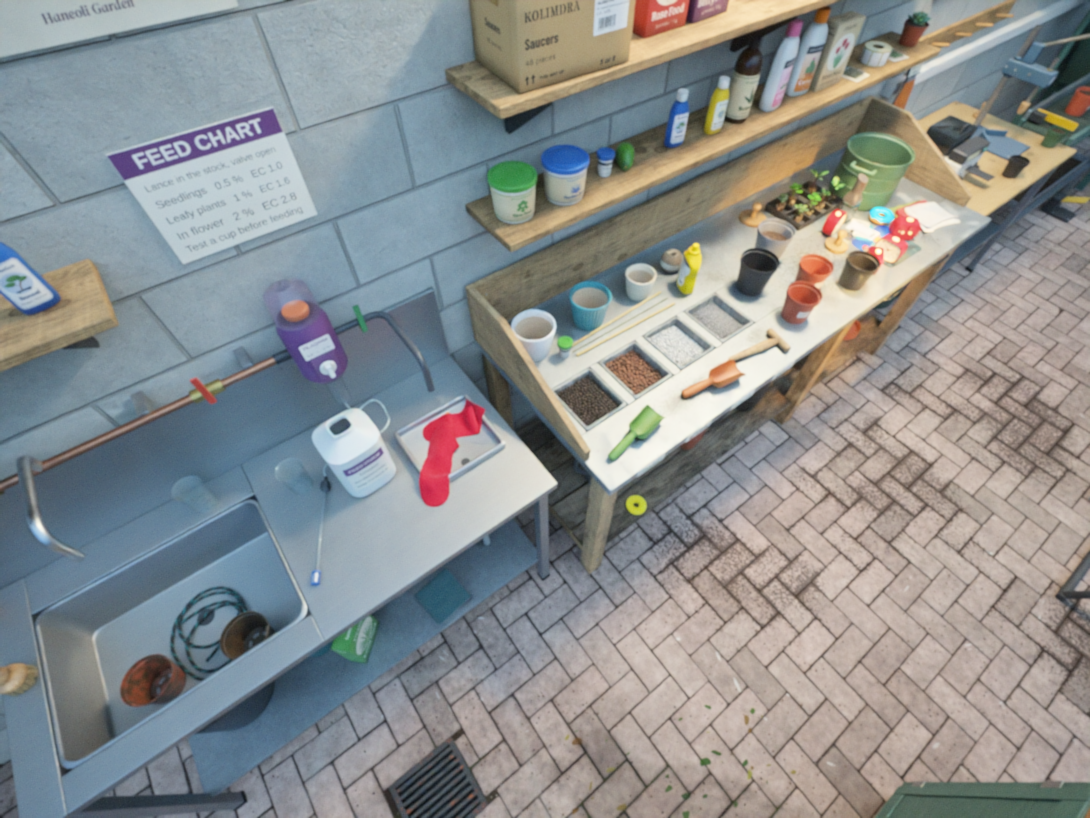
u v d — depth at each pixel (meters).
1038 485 2.535
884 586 2.246
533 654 2.076
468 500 1.515
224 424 1.444
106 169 0.946
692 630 2.135
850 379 2.899
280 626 1.491
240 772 1.664
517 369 1.641
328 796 1.810
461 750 1.890
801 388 2.481
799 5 1.435
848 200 2.187
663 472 2.343
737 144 1.682
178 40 0.892
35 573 1.380
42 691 1.224
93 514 1.379
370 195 1.285
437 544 1.438
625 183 1.532
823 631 2.138
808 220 2.239
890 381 2.893
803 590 2.233
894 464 2.591
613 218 1.864
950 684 2.034
